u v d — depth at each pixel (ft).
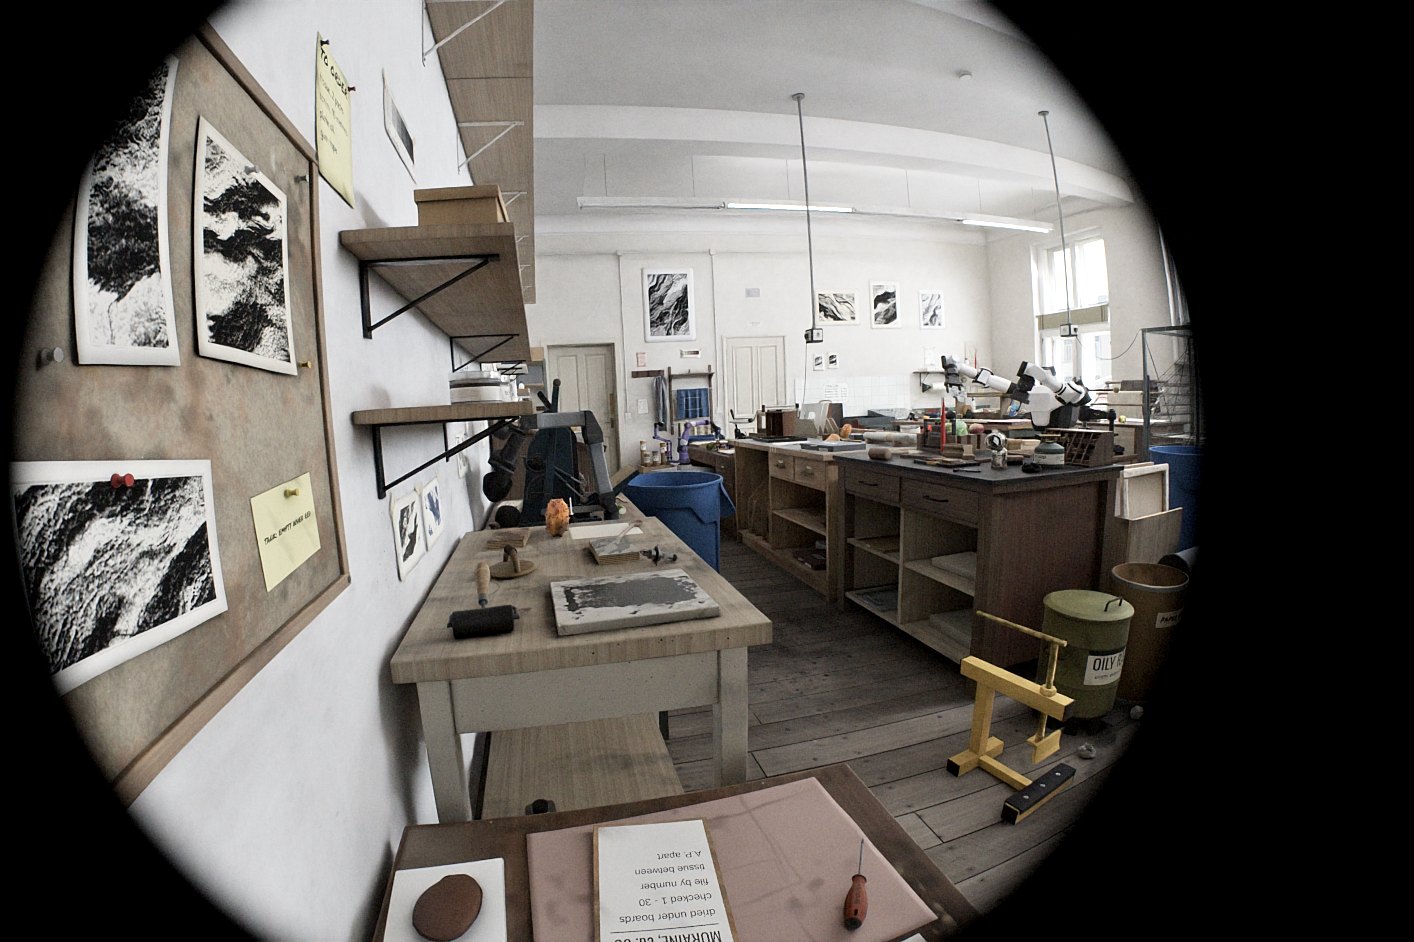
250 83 1.389
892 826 2.172
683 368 24.477
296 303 1.820
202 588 1.157
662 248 23.827
